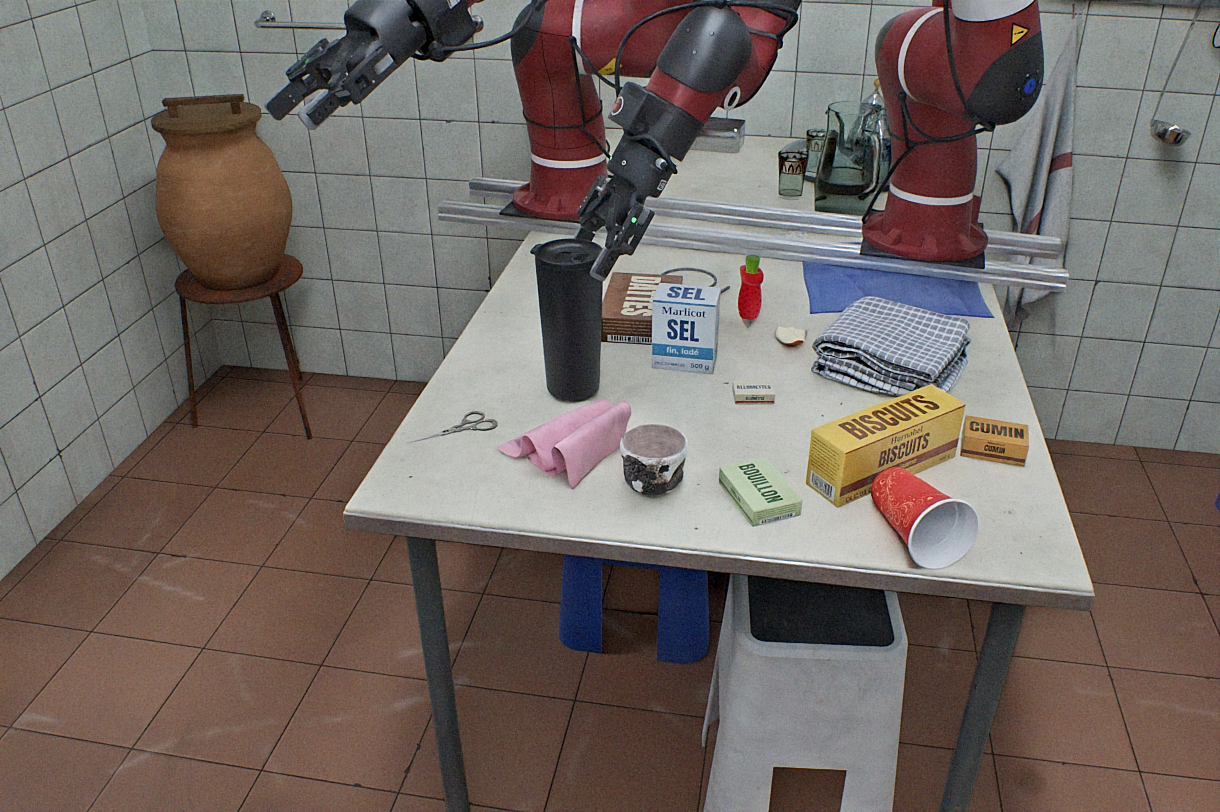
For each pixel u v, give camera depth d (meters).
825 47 2.200
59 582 2.122
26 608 2.053
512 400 1.312
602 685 1.882
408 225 2.601
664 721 1.809
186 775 1.703
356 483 2.432
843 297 1.577
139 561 2.183
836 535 1.074
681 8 1.152
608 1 1.543
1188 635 1.985
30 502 2.197
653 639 1.985
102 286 2.374
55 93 2.154
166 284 2.628
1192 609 2.049
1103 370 2.475
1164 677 1.890
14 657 1.934
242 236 2.302
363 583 2.125
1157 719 1.803
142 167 2.481
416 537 1.179
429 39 1.054
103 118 2.318
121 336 2.463
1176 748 1.746
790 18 1.254
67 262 2.246
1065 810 1.641
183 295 2.392
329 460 2.516
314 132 2.511
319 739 1.772
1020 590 1.014
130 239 2.462
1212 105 2.118
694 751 1.751
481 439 1.234
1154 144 2.181
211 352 2.872
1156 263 2.315
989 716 1.172
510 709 1.833
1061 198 2.209
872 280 1.633
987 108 1.347
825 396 1.321
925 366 1.267
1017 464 1.182
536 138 1.750
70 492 2.326
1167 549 2.214
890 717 1.415
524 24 1.075
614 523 1.092
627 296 1.488
